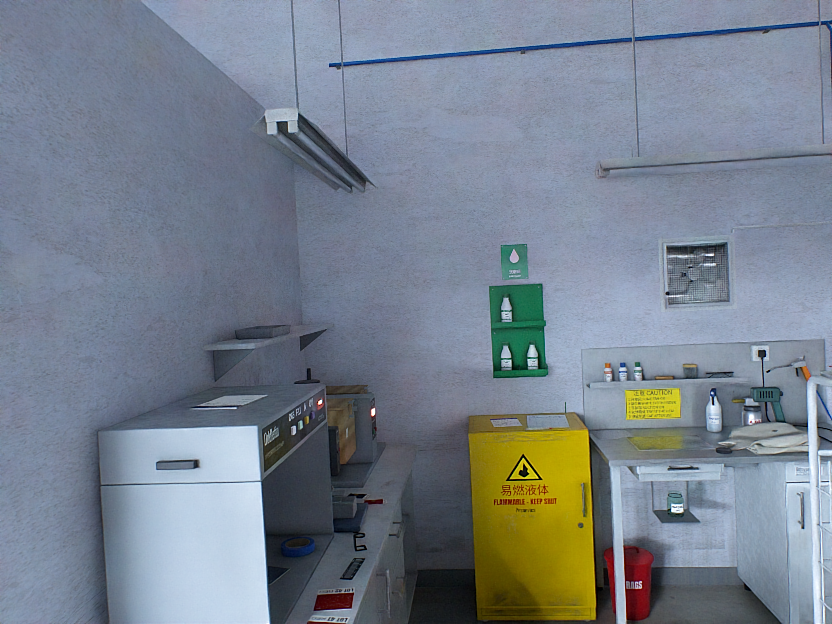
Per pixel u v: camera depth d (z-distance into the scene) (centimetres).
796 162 291.3
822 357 342.5
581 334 355.9
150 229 199.9
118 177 183.1
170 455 156.9
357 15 361.3
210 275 243.9
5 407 135.2
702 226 347.8
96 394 167.6
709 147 346.0
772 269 345.2
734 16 342.5
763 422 346.5
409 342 365.0
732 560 352.5
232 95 276.0
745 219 345.6
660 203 349.4
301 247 368.9
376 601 216.0
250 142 296.0
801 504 284.5
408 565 362.5
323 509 225.6
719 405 336.8
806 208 342.5
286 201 349.6
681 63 345.9
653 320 352.0
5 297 136.7
